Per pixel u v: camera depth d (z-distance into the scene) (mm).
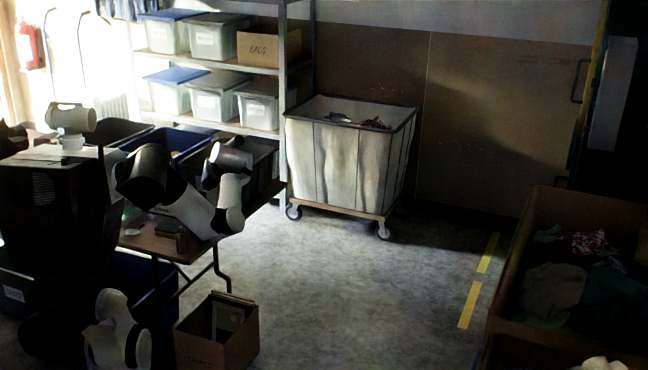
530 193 2403
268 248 3690
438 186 4049
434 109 3865
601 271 1916
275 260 3564
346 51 3968
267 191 2635
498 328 1656
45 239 1466
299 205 4240
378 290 3301
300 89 4213
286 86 3770
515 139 3723
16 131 3027
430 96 3844
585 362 1360
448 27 3643
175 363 2744
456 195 4019
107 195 1523
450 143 3904
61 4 4828
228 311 2730
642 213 2336
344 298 3226
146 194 1504
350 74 4016
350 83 4039
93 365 1981
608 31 2401
